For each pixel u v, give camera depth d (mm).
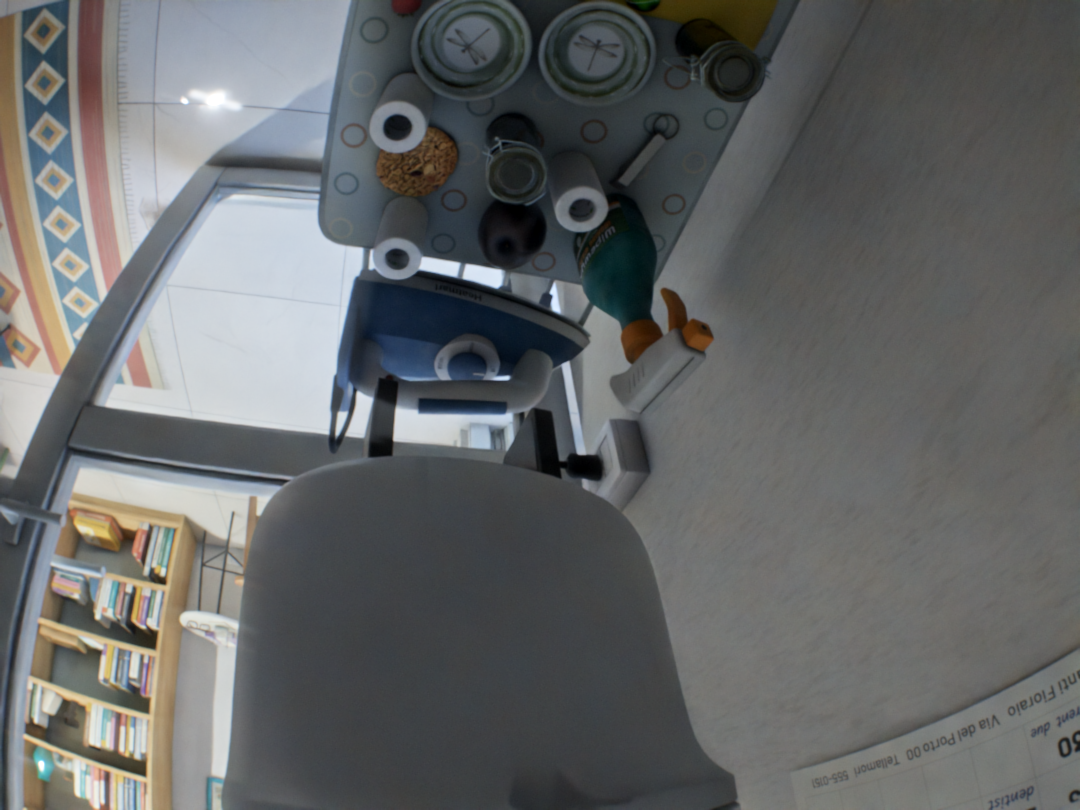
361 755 50
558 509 85
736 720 433
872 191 366
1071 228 209
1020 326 246
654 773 59
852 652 333
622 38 402
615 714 65
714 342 564
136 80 923
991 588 242
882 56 346
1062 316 218
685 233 644
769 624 423
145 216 1211
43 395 1570
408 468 80
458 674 60
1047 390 226
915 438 317
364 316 522
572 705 63
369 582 66
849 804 284
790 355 450
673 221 559
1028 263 240
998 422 257
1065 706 169
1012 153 244
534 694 62
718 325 560
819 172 425
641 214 516
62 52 762
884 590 320
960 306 290
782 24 404
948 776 222
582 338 653
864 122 372
